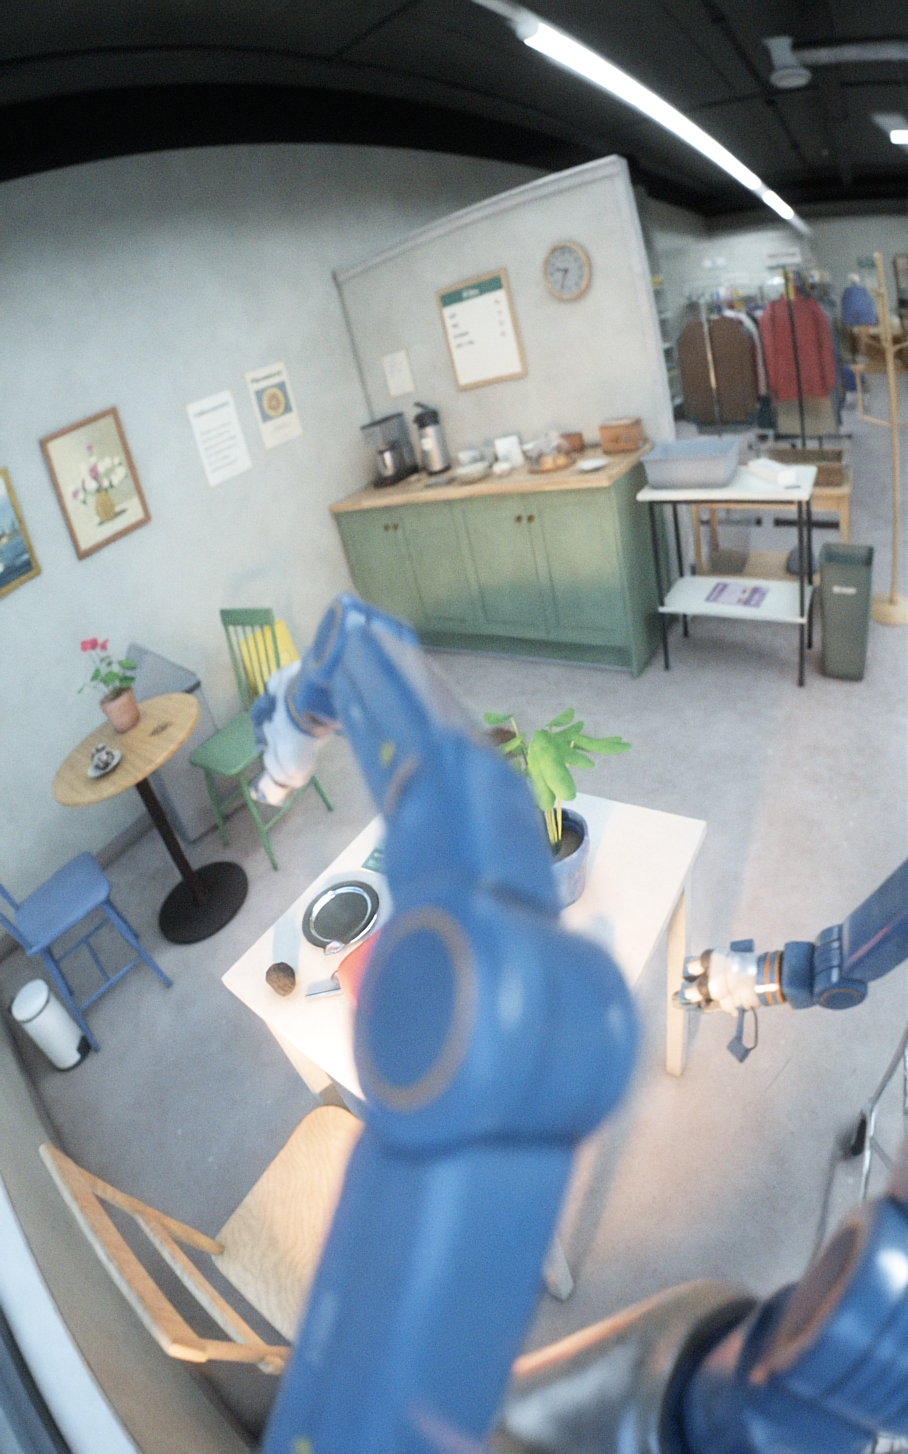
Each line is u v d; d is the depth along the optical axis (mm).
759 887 1751
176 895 2502
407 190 3981
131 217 2503
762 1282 867
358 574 3918
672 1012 1257
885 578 3014
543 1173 193
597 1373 304
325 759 3159
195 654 3198
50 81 1823
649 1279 971
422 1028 198
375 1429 136
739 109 4780
